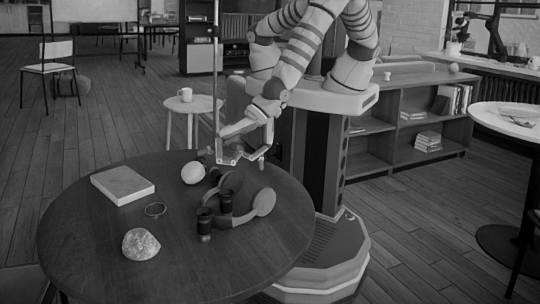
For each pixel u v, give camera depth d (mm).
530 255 1930
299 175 1831
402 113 2961
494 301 1654
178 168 1208
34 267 1121
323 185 1764
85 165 2804
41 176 2612
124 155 3005
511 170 2990
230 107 3212
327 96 1390
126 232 873
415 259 1904
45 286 1052
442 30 4009
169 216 943
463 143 3263
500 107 1941
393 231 2132
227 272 758
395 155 2795
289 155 2351
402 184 2692
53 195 2375
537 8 3222
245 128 945
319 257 1511
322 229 1696
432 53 3851
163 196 1036
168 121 2828
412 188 2639
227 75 4227
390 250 1966
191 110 2613
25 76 5596
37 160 2854
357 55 1363
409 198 2502
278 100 958
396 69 3089
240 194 1063
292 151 2337
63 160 2872
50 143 3182
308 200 1044
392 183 2702
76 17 5584
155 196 1034
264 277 748
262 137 1151
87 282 718
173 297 690
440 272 1818
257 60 1580
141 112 4112
